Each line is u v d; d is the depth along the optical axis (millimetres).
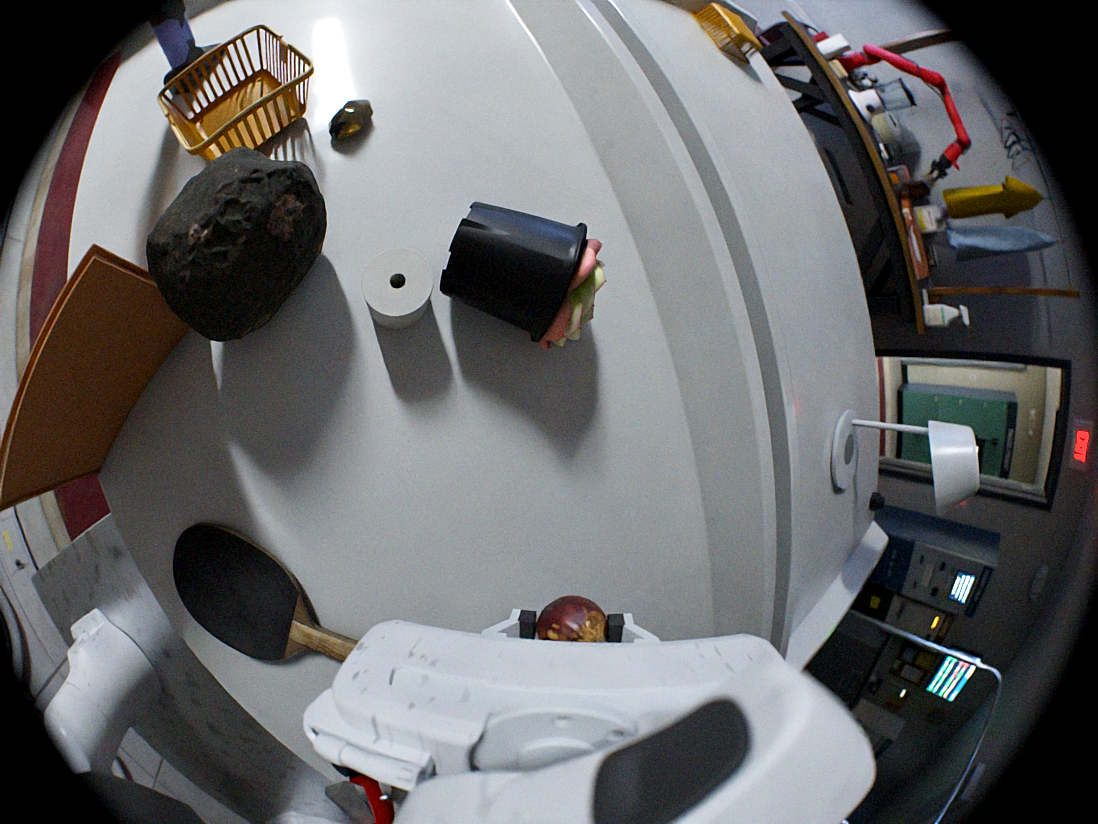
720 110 418
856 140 794
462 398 326
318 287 263
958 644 1156
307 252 208
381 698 101
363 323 284
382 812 230
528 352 344
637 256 377
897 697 1723
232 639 241
